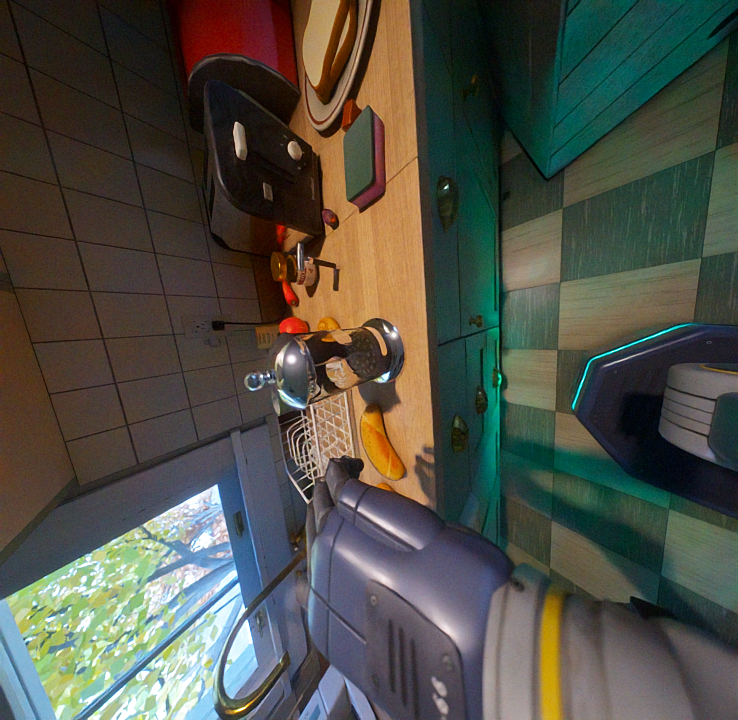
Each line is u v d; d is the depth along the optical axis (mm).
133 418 435
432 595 67
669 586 666
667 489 501
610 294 662
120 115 414
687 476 475
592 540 796
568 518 843
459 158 394
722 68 478
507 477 1004
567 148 603
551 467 860
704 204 520
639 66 446
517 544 1020
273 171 306
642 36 389
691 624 645
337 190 347
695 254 540
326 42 263
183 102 488
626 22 356
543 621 53
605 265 660
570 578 872
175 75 476
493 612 59
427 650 60
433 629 61
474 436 561
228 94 257
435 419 282
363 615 75
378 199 281
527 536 977
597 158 638
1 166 324
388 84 240
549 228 746
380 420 341
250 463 607
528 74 457
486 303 661
